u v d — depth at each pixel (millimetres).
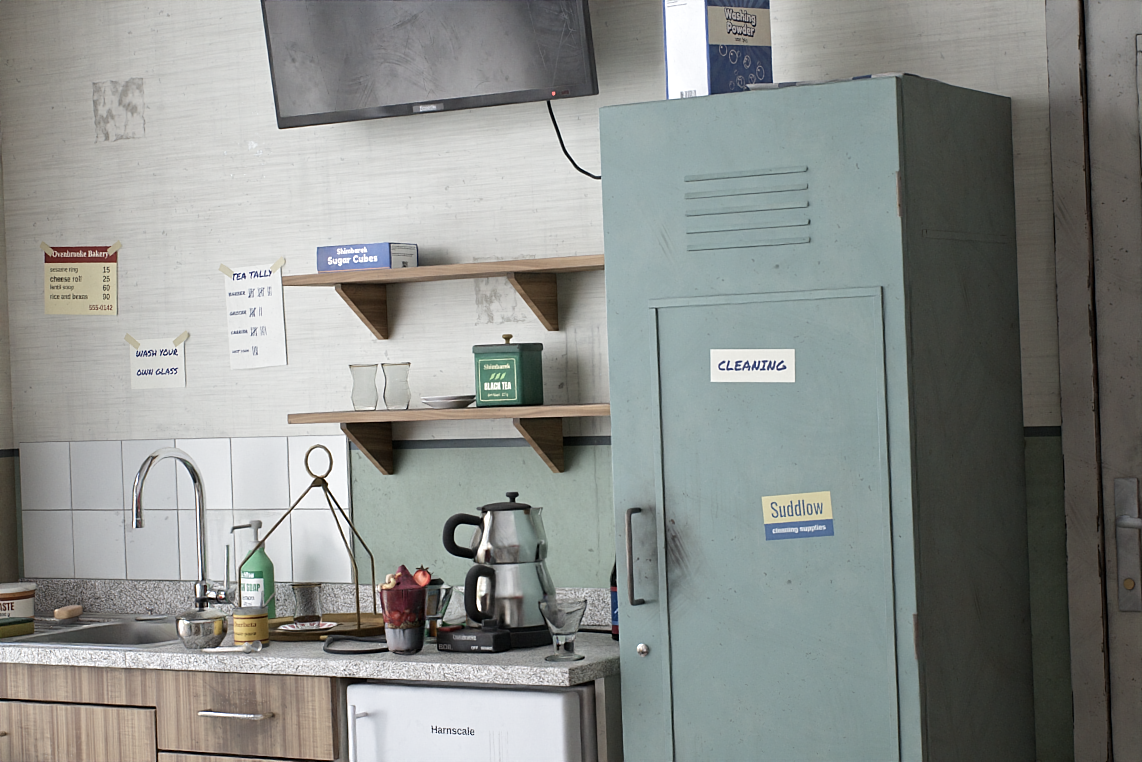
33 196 5276
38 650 4507
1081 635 3996
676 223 3886
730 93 3852
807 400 3770
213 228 5011
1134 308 3950
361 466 4823
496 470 4653
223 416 5007
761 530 3817
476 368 4501
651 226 3911
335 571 4853
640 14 4464
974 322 3909
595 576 4541
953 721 3780
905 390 3683
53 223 5246
